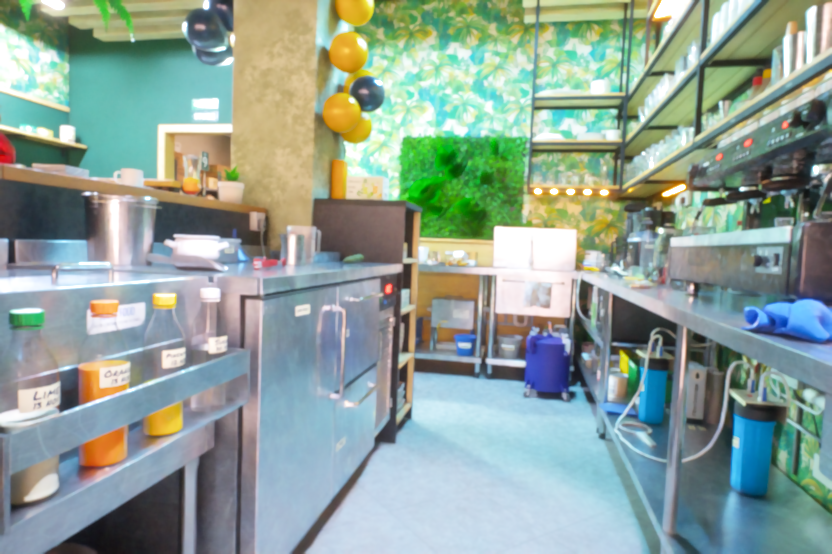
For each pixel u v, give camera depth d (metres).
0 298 0.703
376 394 2.356
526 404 3.392
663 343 2.901
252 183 2.674
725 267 1.427
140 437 0.931
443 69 4.890
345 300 1.769
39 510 0.673
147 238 1.461
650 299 1.741
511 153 4.783
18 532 0.746
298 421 1.440
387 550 1.699
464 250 4.600
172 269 1.354
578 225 4.717
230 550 1.250
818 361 0.744
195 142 7.929
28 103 5.273
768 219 1.794
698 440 2.300
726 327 1.084
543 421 3.064
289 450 1.392
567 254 4.406
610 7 4.294
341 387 1.651
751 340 0.963
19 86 5.171
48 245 1.421
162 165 5.526
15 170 1.350
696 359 3.135
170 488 1.275
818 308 0.895
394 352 2.598
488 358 3.988
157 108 5.512
